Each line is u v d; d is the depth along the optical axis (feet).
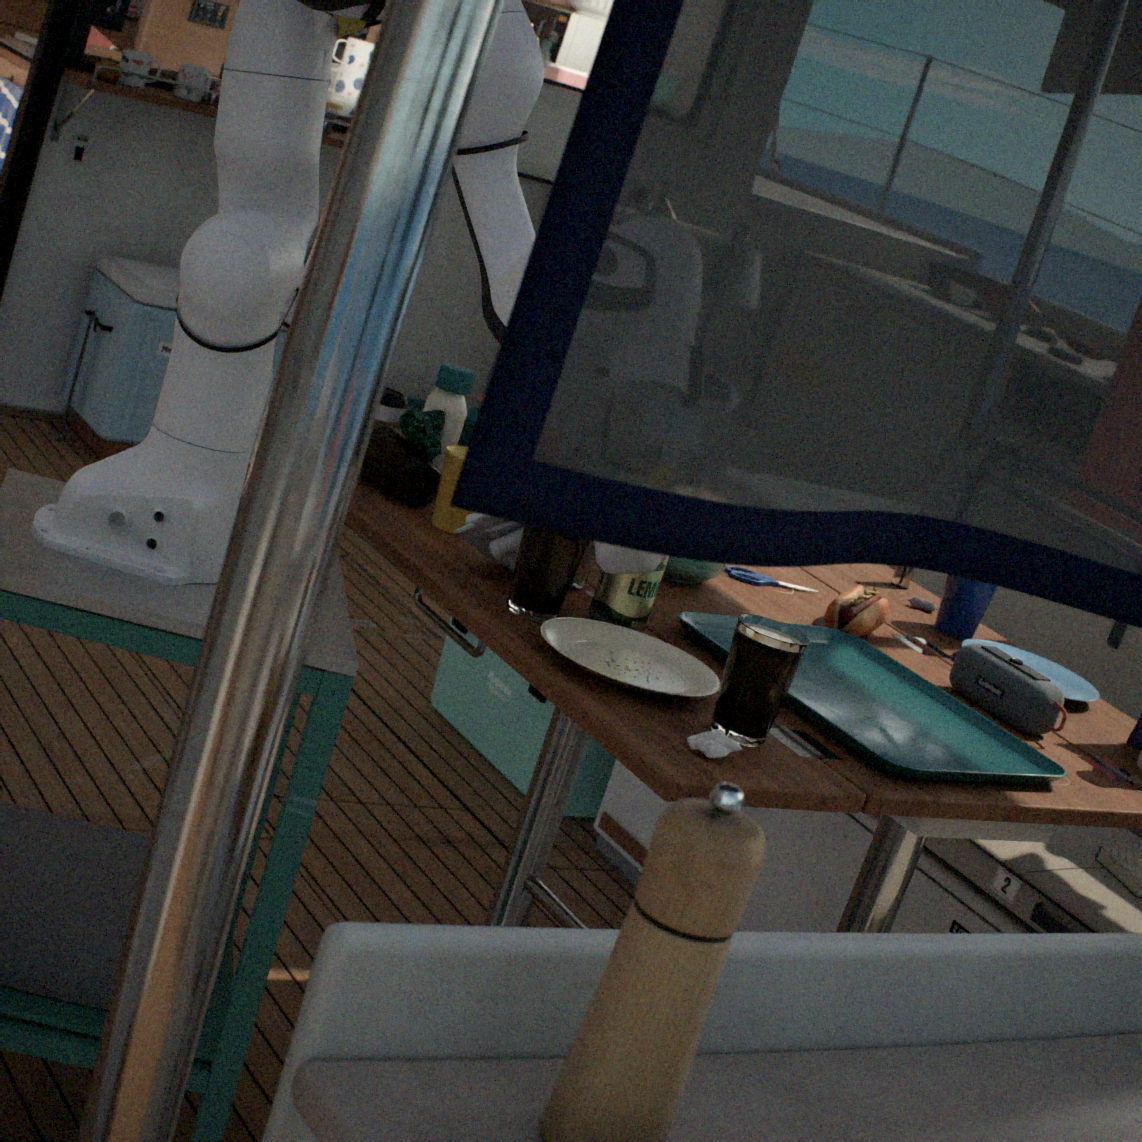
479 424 2.773
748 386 2.882
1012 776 7.099
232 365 6.666
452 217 18.919
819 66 2.727
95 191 17.064
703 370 2.837
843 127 2.786
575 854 11.859
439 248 18.979
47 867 7.270
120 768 10.944
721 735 6.423
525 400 2.775
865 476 3.189
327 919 10.023
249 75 6.452
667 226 2.738
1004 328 3.302
